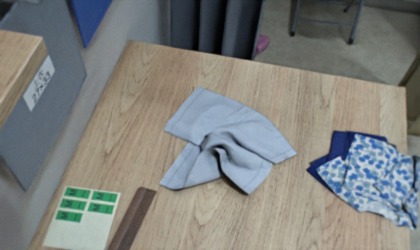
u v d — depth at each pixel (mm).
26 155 718
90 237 918
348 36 2500
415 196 1002
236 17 1478
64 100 815
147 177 1004
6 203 779
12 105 315
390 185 999
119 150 1040
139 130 1075
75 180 991
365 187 987
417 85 1843
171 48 1235
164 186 993
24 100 675
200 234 934
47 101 749
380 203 981
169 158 1035
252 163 1015
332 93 1171
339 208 983
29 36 335
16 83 314
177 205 968
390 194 989
